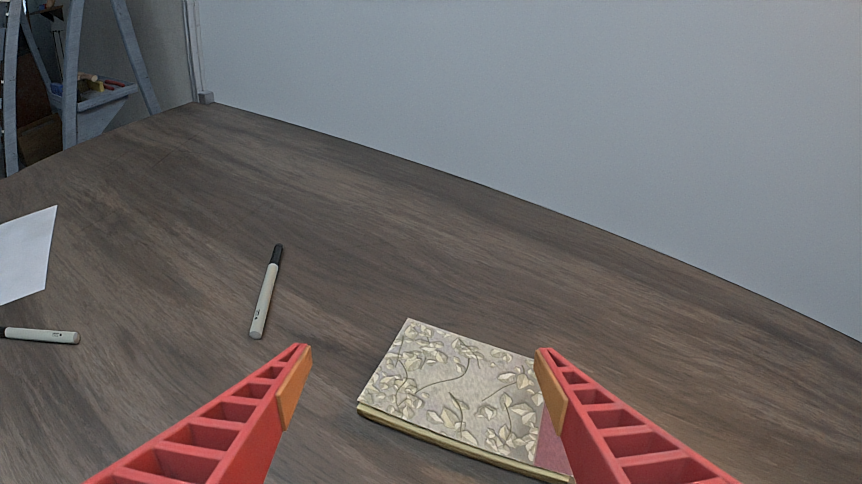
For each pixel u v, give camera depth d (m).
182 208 0.506
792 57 0.338
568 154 0.550
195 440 0.072
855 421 0.310
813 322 0.452
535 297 0.443
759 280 0.485
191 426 0.071
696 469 0.061
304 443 0.280
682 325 0.427
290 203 0.542
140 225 0.465
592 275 0.487
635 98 0.465
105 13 1.556
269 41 0.703
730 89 0.398
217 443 0.072
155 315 0.354
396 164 0.672
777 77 0.359
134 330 0.335
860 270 0.390
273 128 0.756
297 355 0.105
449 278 0.454
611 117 0.494
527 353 0.377
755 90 0.382
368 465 0.274
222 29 0.745
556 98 0.518
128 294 0.369
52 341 0.297
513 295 0.442
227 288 0.399
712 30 0.376
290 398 0.093
